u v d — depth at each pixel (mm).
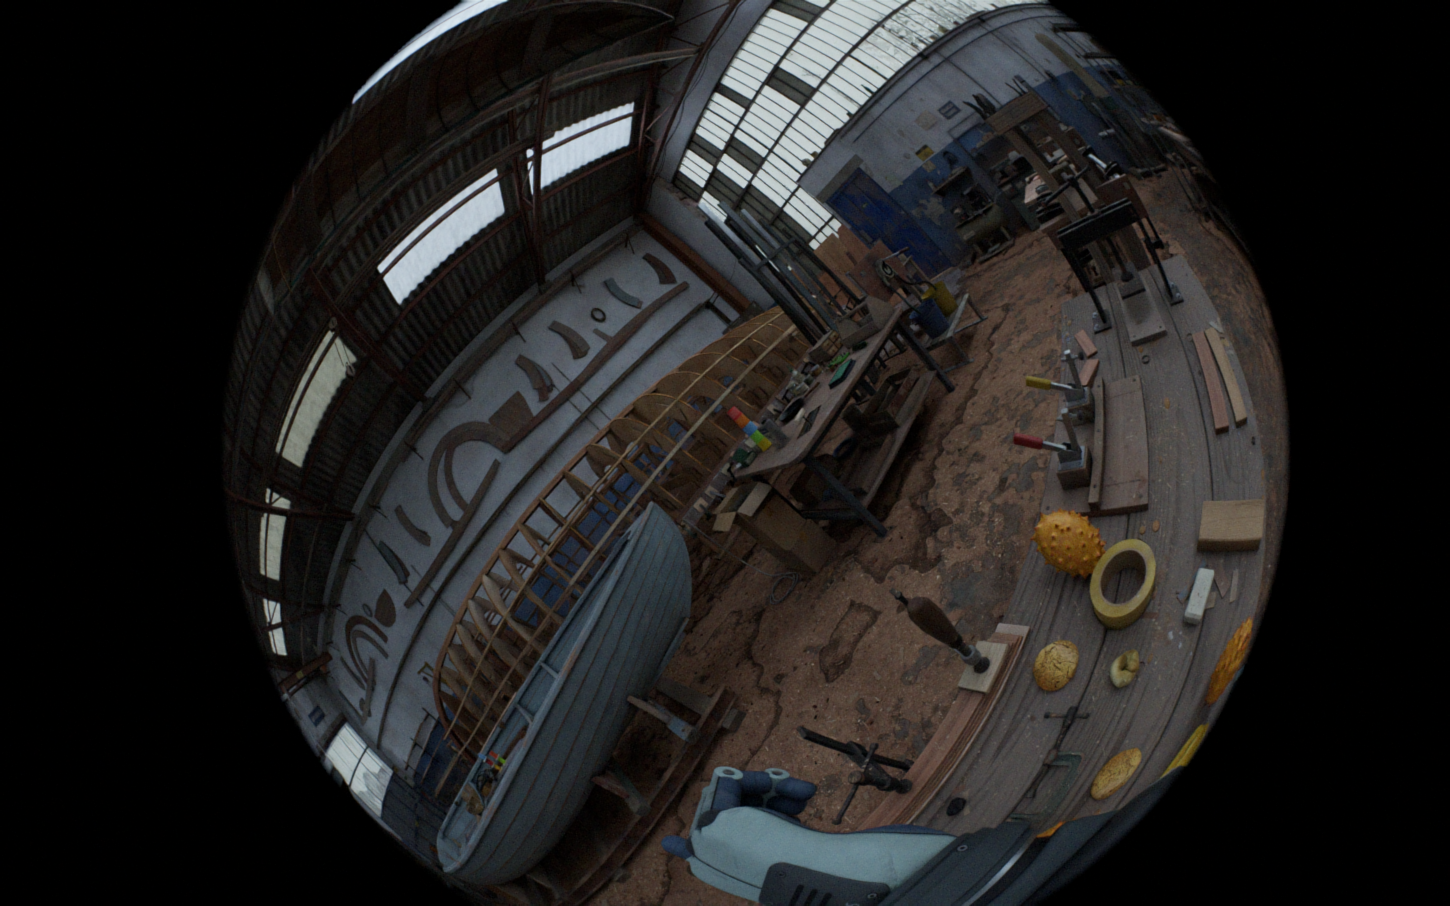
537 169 3659
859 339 2626
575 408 6863
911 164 3941
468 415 5918
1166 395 343
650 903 616
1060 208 711
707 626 3047
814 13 2280
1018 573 1221
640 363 7522
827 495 2533
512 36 728
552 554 4729
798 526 2469
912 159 3860
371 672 3449
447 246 3915
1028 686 329
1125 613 238
